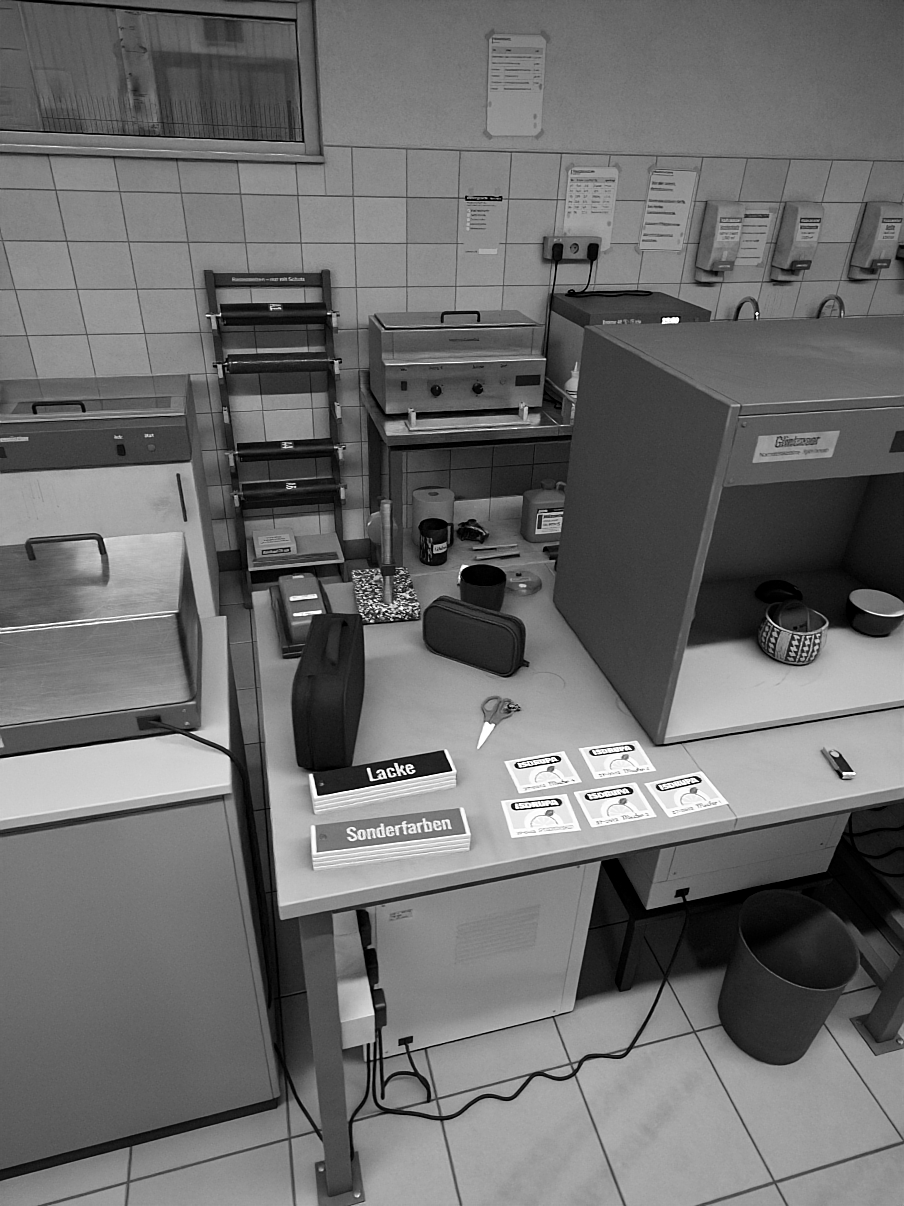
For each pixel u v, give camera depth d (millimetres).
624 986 1828
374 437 3275
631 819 1121
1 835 1060
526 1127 1584
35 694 1086
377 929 1449
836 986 1541
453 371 2860
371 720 1291
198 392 3074
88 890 1151
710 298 3418
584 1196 1486
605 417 1293
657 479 1149
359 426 3311
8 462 2386
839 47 3028
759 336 1296
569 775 1193
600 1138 1573
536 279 3183
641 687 1272
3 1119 1373
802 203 3246
